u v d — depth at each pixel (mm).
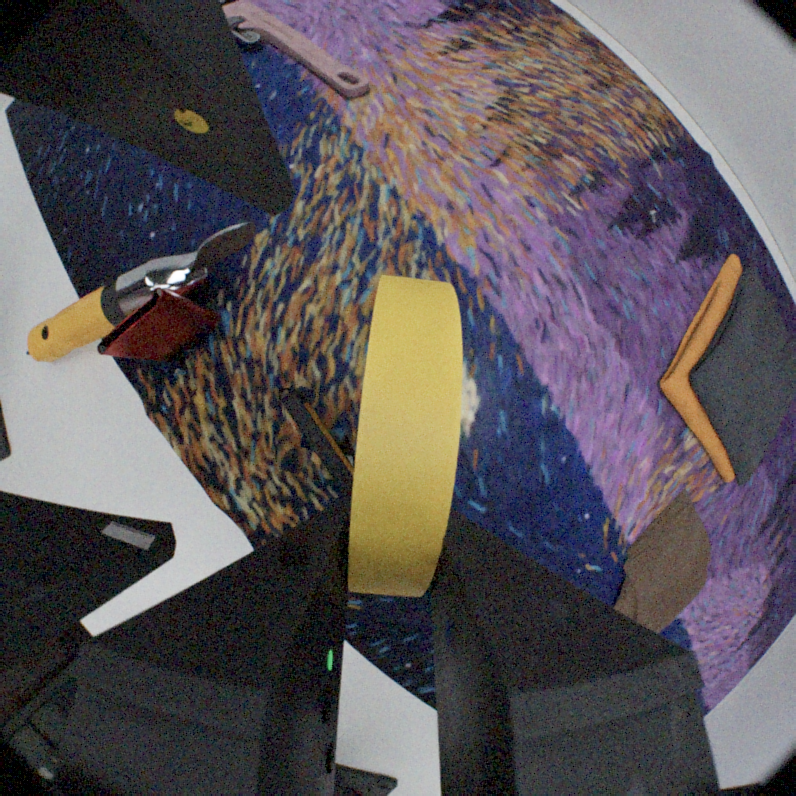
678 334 304
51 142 262
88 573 53
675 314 304
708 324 288
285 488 291
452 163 288
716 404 277
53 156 264
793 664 283
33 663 779
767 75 172
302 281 285
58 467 280
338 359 289
